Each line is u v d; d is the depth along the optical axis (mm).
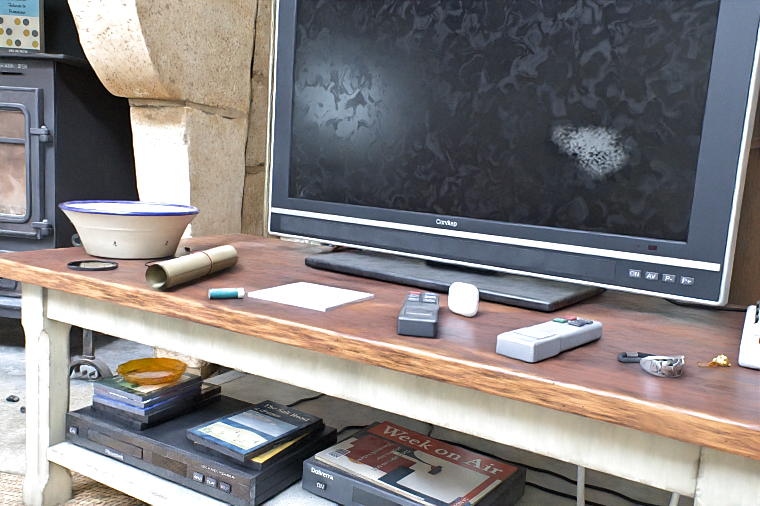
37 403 1173
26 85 1832
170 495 1045
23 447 1401
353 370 836
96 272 1078
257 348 914
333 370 852
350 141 1307
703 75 928
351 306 945
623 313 1022
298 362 880
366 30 1264
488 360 720
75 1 1395
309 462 1065
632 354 770
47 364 1167
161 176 1698
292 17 1368
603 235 1021
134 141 1681
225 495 1019
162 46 1485
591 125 1024
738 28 896
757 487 611
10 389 1721
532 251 1091
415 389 792
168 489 1063
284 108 1401
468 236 1159
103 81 1535
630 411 631
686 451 645
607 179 1016
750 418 597
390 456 1095
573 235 1049
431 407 783
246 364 927
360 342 781
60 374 1189
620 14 988
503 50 1101
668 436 617
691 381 695
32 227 1860
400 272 1143
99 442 1155
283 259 1341
